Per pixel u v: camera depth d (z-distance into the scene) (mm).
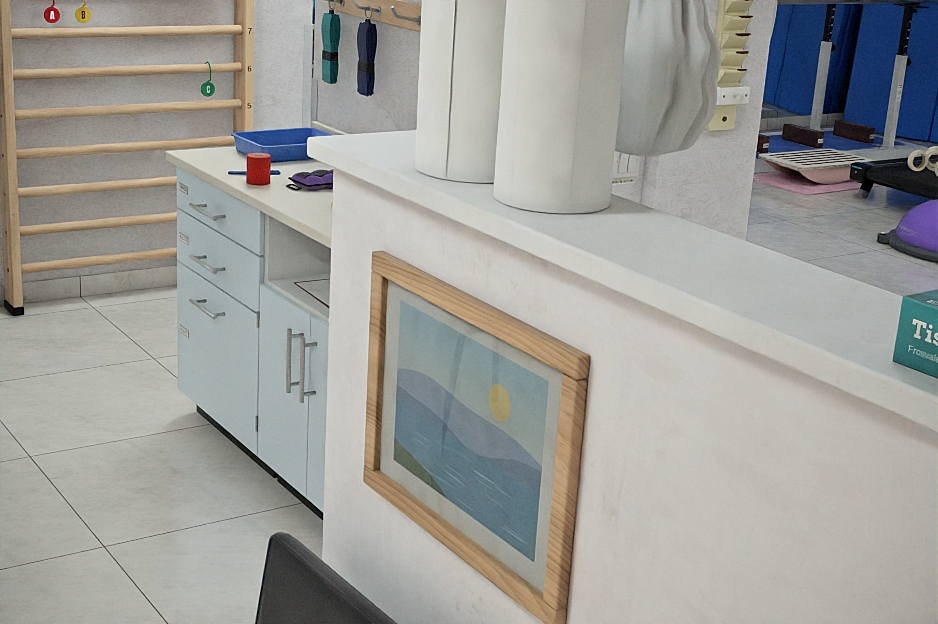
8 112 4826
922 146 9011
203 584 3308
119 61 5129
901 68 8678
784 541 1164
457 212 1464
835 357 1053
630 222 1408
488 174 1534
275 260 3653
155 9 5147
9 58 4775
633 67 1554
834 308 1168
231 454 4018
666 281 1215
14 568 3328
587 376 1357
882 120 9680
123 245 5346
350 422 1791
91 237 5266
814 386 1114
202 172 3818
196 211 3958
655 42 1529
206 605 3218
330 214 3440
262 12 5383
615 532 1355
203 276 3974
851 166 7646
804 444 1131
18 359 4638
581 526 1400
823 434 1112
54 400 4322
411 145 1714
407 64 3794
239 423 3890
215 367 3984
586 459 1379
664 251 1309
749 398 1177
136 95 5202
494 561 1522
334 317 1792
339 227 1750
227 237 3810
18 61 4928
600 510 1371
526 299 1431
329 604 1680
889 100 8774
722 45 3383
